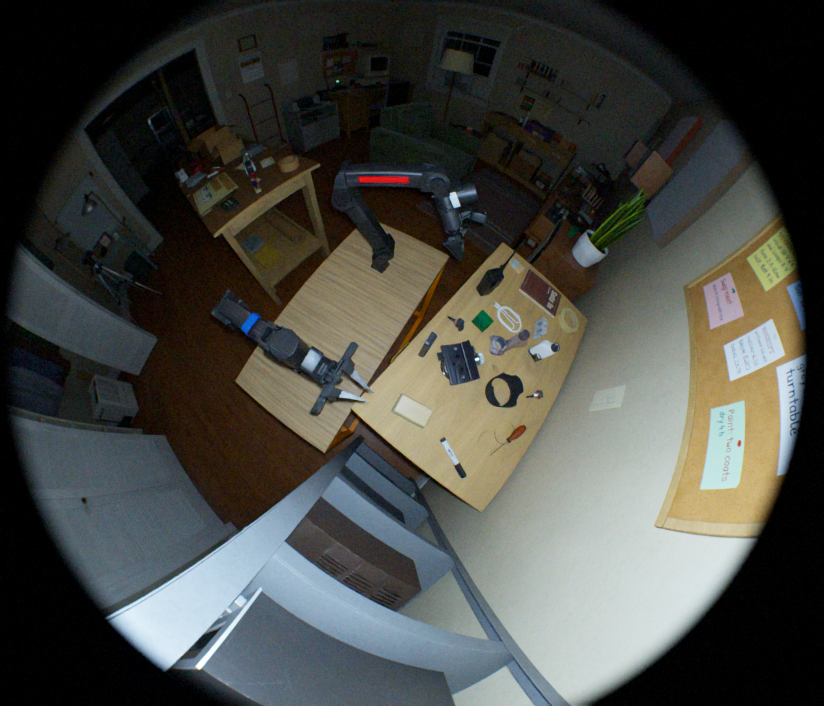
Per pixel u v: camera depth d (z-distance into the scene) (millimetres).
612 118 923
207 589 53
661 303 389
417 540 448
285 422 661
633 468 251
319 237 1438
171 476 906
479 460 606
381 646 106
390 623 127
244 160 822
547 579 220
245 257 1004
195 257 1618
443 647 108
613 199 1317
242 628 53
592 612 92
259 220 1424
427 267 875
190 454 1139
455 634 135
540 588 212
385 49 1496
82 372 627
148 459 800
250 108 1339
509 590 257
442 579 423
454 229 572
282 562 139
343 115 2034
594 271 847
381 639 112
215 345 1409
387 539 443
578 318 793
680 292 312
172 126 1283
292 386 697
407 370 666
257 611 83
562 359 728
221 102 979
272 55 808
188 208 1835
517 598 225
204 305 1488
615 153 1267
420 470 1323
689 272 281
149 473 730
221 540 823
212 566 75
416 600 393
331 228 1799
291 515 223
